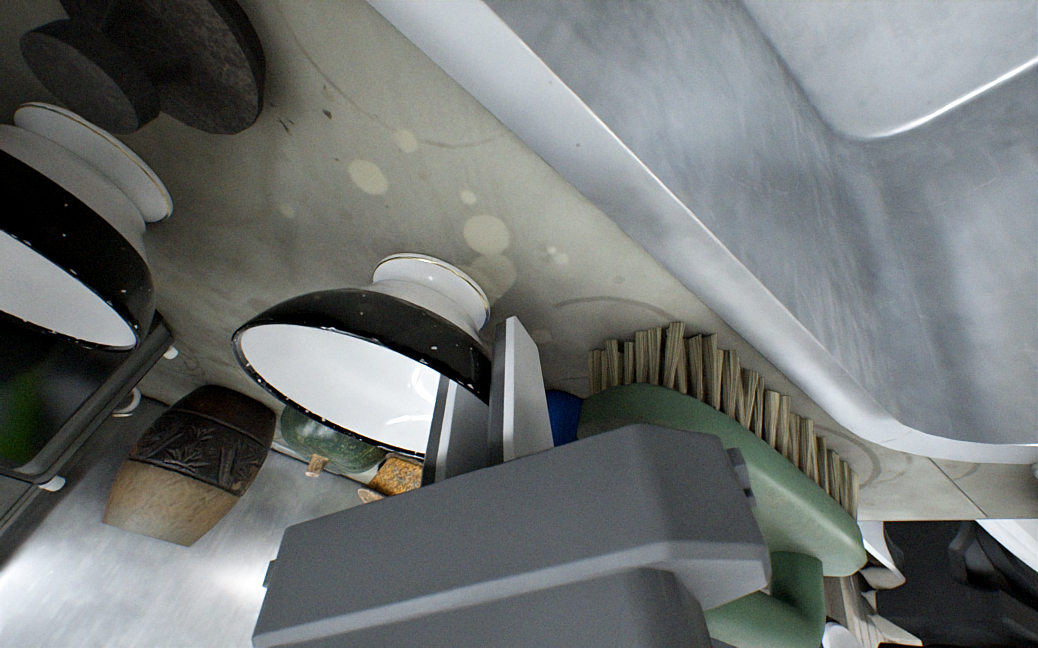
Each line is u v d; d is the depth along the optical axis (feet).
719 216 0.437
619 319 0.559
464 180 0.440
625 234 0.447
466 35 0.323
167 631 1.299
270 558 1.510
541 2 0.354
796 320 0.479
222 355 0.997
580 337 0.611
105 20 0.344
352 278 0.626
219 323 0.859
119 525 0.975
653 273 0.482
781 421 0.593
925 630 1.528
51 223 0.401
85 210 0.439
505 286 0.560
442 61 0.342
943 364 0.643
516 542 0.264
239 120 0.395
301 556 0.323
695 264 0.447
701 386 0.502
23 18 0.410
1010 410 0.583
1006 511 0.724
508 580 0.253
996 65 0.798
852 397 0.562
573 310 0.567
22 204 0.386
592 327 0.586
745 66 0.682
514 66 0.333
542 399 0.473
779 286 0.476
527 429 0.396
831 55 0.843
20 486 2.758
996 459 0.597
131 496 0.990
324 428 0.818
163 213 0.586
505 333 0.468
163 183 0.555
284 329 0.519
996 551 1.485
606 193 0.404
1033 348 0.600
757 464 0.485
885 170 0.879
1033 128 0.734
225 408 1.135
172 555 1.363
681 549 0.234
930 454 0.626
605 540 0.244
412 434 0.647
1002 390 0.599
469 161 0.421
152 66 0.332
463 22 0.317
